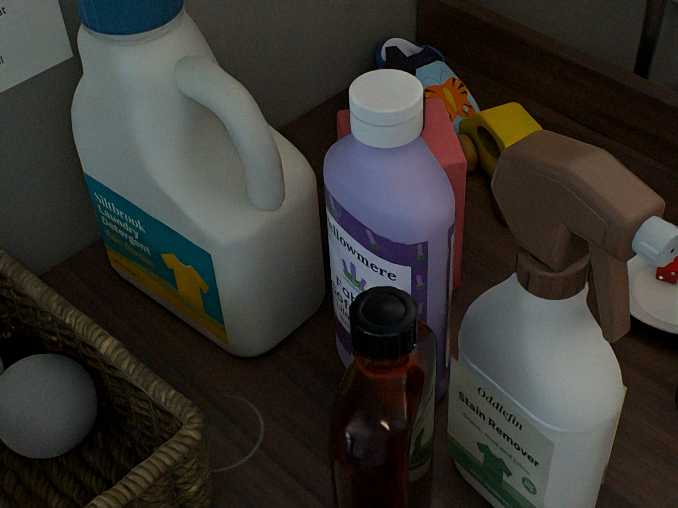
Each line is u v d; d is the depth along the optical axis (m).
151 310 0.749
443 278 0.586
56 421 0.609
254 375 0.700
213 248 0.632
